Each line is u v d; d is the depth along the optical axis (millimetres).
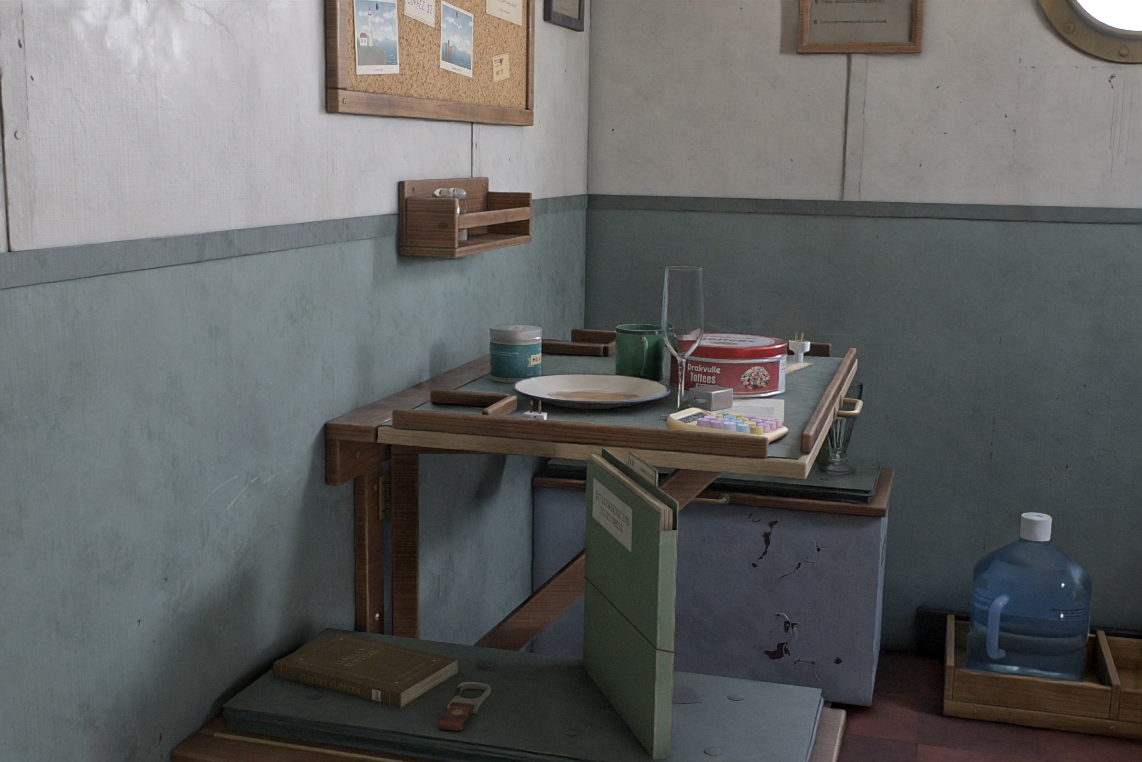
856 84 2849
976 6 2760
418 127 2079
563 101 2830
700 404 1960
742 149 2941
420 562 2204
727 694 1604
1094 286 2786
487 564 2539
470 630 2469
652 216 3021
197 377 1507
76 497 1309
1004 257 2826
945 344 2889
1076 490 2863
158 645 1465
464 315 2331
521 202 2349
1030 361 2846
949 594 2975
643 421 1871
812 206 2915
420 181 2067
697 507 2697
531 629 2007
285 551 1740
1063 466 2862
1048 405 2850
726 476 2686
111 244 1330
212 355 1535
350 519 1928
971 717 2663
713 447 1679
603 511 1575
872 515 2588
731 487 2672
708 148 2961
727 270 2994
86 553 1330
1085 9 2676
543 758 1444
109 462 1357
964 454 2916
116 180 1338
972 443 2907
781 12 2870
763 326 2992
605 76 2999
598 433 1719
